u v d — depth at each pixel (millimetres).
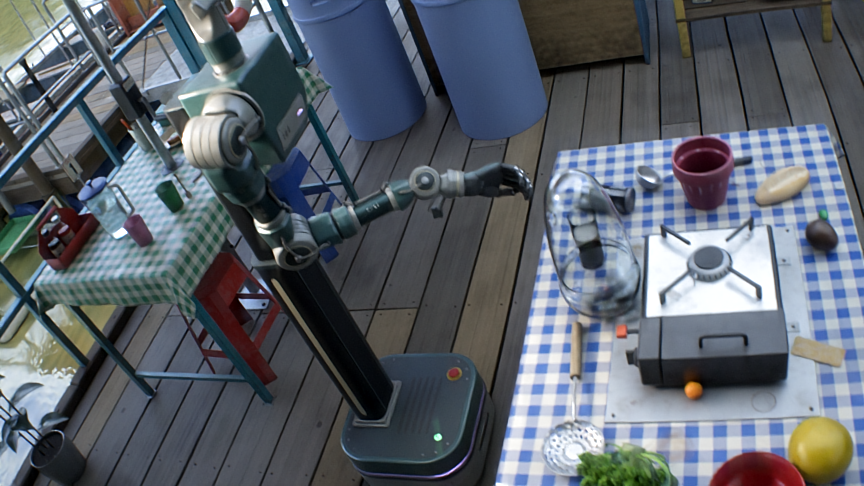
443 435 1977
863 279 1258
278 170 2978
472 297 2689
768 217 1469
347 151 3814
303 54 4931
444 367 2161
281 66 1434
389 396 2110
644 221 1600
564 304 1507
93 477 2659
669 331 1234
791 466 996
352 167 3675
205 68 1422
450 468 1959
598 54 3470
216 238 2376
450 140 3537
